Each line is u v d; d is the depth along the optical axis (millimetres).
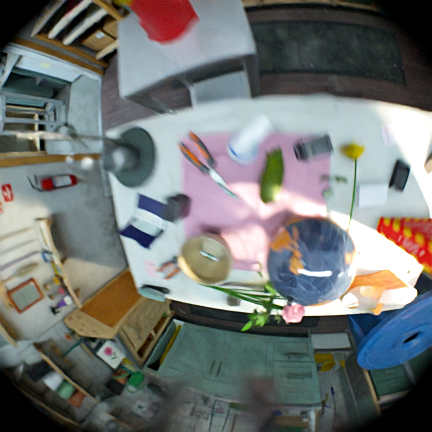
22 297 730
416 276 361
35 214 935
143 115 1392
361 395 760
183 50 378
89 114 1562
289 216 447
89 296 1390
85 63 1108
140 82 441
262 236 493
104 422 838
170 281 653
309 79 954
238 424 970
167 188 536
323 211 422
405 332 434
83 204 1405
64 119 1708
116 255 1831
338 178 353
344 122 341
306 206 433
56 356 861
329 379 1248
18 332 634
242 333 1660
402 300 303
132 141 511
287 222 314
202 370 1244
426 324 377
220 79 923
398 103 764
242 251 524
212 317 1857
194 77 1173
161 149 504
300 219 293
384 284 352
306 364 1149
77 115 1620
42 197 992
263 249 503
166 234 588
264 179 388
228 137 441
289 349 1366
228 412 1050
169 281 655
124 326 1126
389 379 679
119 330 1085
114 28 879
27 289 783
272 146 416
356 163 334
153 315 1535
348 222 407
